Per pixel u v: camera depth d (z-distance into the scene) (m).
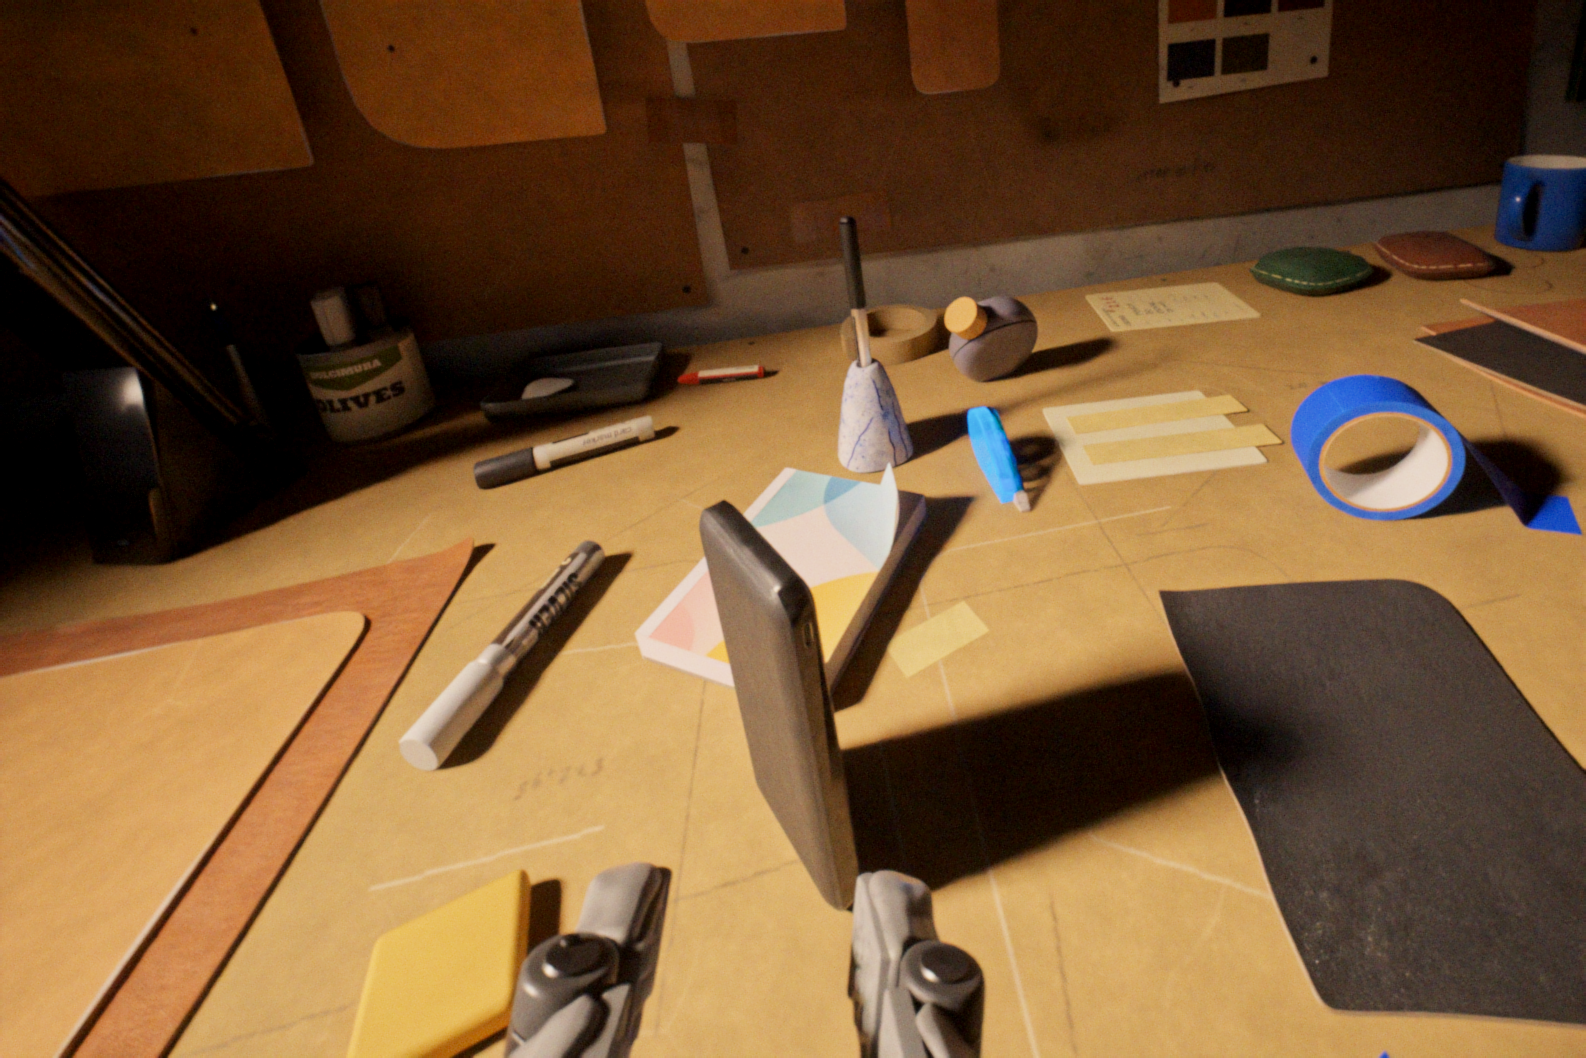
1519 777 0.263
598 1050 0.083
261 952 0.252
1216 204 0.825
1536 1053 0.197
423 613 0.404
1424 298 0.683
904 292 0.801
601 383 0.680
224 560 0.475
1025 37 0.732
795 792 0.234
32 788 0.318
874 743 0.304
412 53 0.600
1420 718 0.288
